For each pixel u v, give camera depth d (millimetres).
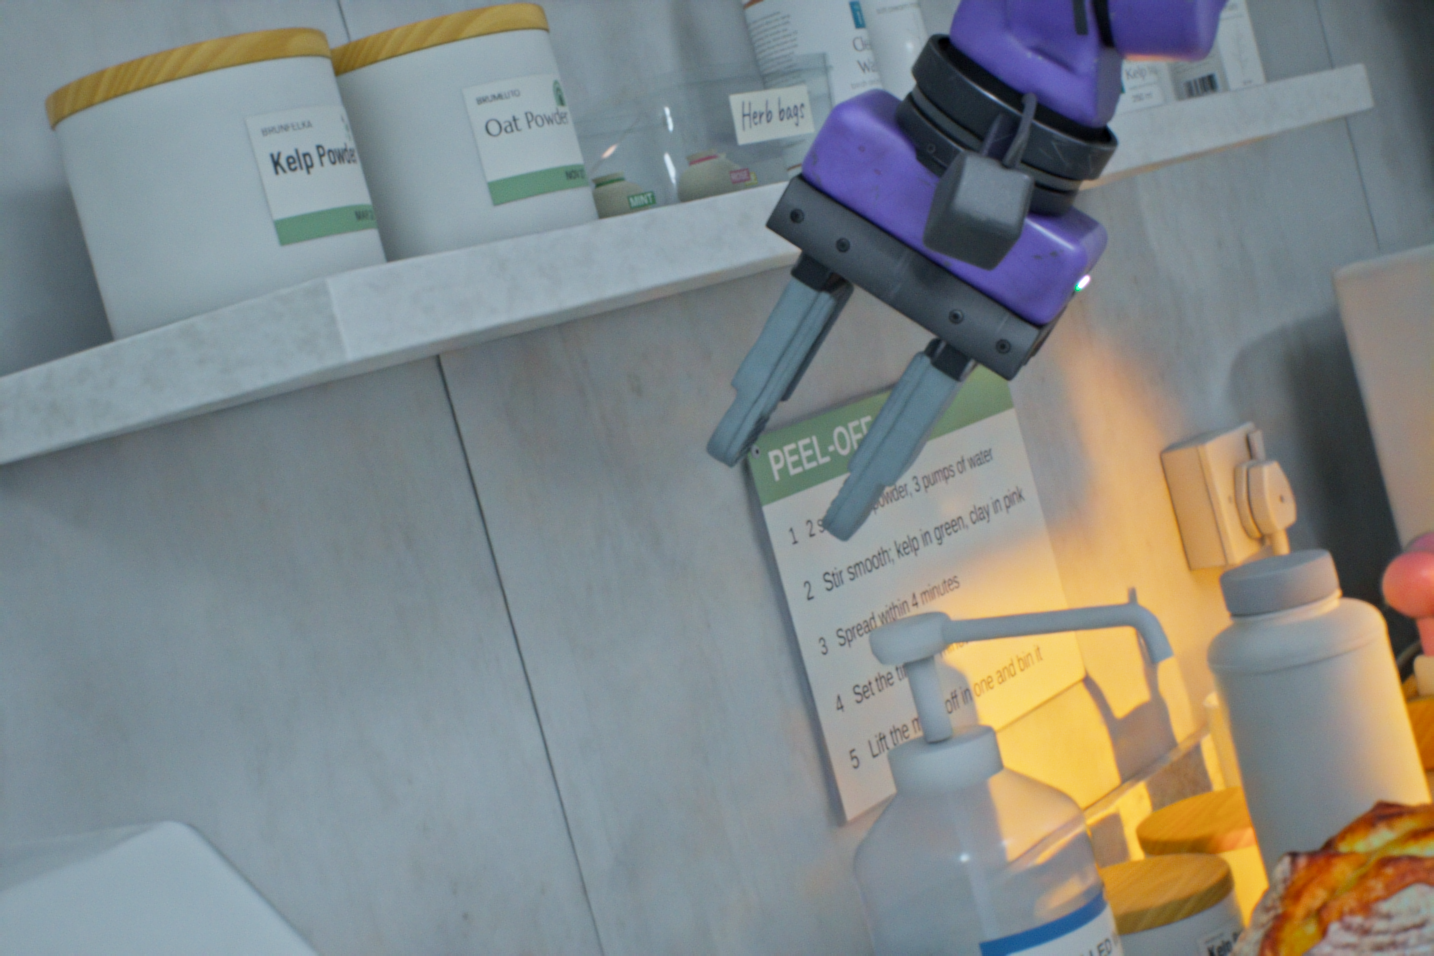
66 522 993
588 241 955
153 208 916
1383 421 1850
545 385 1245
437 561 1159
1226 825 1448
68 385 915
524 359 1236
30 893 728
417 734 1127
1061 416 1666
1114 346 1747
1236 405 1887
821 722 1370
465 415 1190
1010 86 795
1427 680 1721
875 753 1406
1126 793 1604
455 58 1009
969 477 1545
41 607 975
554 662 1208
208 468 1057
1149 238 1823
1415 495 1847
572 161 1040
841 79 1301
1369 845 1161
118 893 743
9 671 958
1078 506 1661
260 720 1054
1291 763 1306
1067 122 802
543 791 1187
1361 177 2174
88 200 934
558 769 1195
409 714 1125
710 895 1273
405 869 1105
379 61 1008
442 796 1132
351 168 950
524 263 922
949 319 826
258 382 863
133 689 1004
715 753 1298
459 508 1177
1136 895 1353
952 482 1528
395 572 1135
